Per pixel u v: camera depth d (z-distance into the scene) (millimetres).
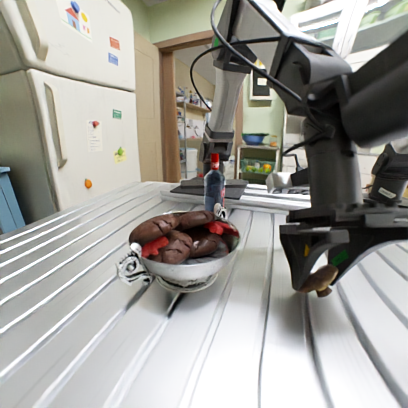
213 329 197
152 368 145
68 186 766
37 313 192
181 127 4032
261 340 179
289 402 122
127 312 206
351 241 191
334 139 171
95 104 826
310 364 144
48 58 599
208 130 490
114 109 944
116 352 157
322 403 130
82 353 155
